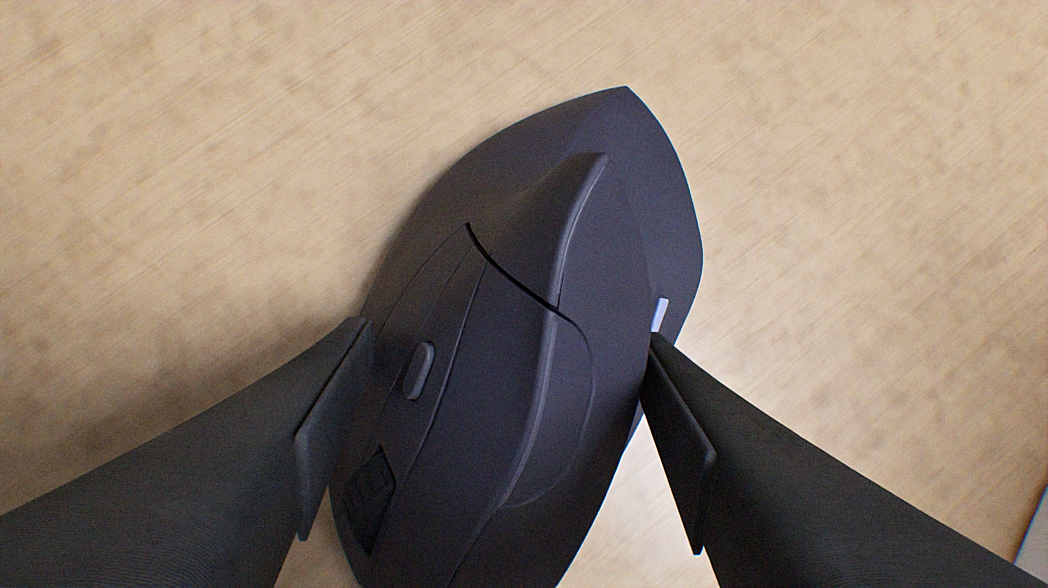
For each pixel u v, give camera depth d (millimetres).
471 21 167
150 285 155
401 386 110
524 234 94
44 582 51
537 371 91
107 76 157
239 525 63
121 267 155
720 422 87
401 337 114
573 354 93
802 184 172
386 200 162
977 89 179
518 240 95
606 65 169
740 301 169
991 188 178
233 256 157
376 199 161
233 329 156
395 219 162
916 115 177
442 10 166
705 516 83
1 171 153
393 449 110
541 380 91
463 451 99
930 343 173
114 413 153
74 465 151
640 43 171
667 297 156
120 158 156
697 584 163
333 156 161
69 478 151
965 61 179
